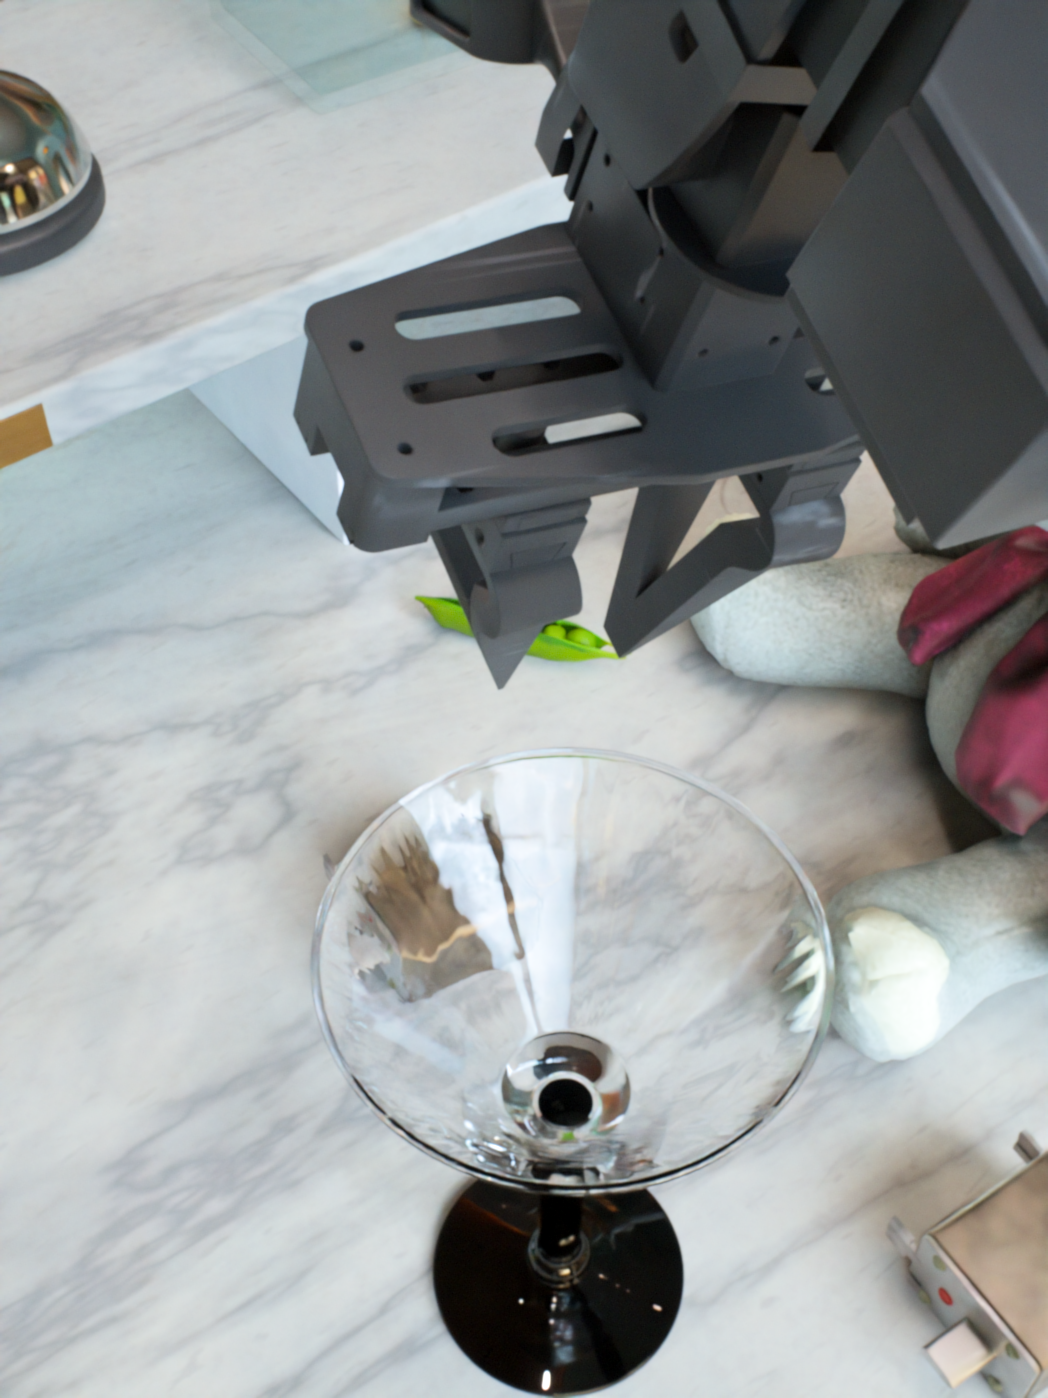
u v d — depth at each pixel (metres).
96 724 0.626
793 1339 0.477
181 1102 0.526
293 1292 0.486
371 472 0.306
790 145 0.279
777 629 0.609
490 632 0.358
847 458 0.370
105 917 0.571
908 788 0.606
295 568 0.680
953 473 0.214
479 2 0.340
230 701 0.633
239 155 0.621
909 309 0.213
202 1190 0.507
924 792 0.604
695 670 0.643
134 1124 0.521
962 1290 0.460
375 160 0.618
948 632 0.558
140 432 0.735
